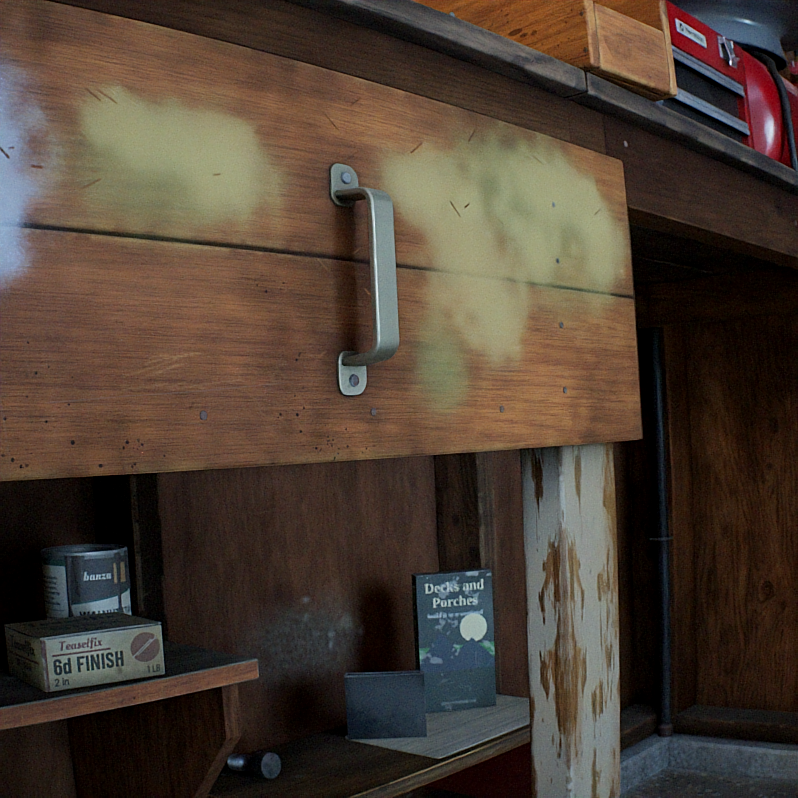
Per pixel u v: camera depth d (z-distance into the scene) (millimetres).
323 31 611
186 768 1002
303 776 1146
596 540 795
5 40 433
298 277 559
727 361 1996
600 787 788
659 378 1977
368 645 1540
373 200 562
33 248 444
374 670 1545
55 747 1148
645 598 2076
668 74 854
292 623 1435
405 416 615
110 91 476
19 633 850
